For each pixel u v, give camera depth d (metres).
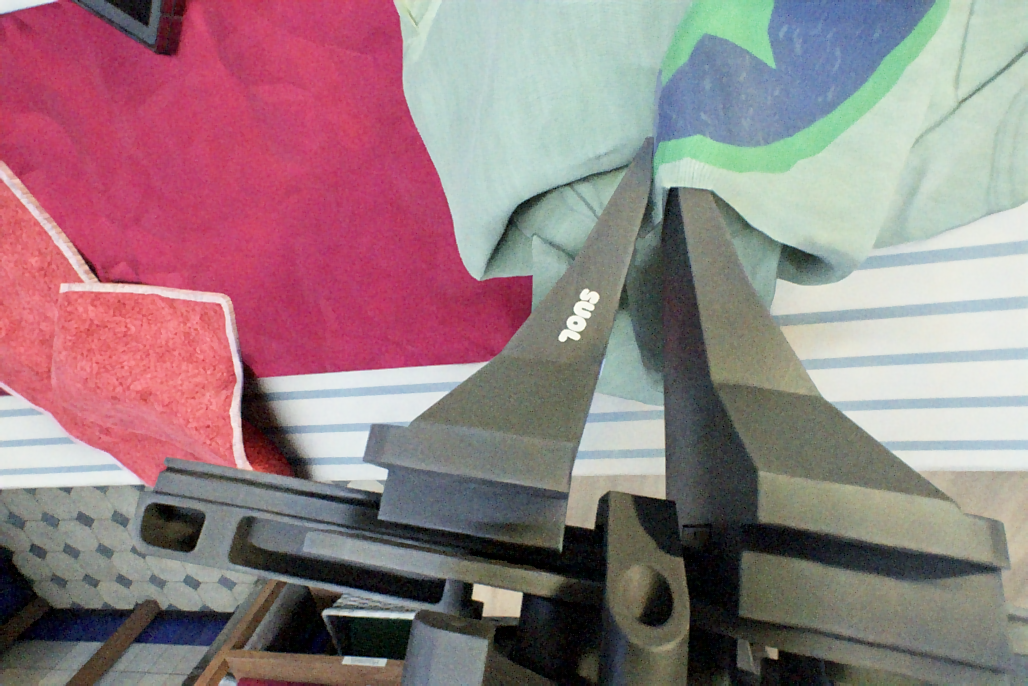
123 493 1.787
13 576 2.103
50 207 0.310
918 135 0.188
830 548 0.066
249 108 0.264
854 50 0.107
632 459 0.315
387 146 0.260
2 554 2.053
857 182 0.120
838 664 0.082
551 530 0.080
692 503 0.095
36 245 0.314
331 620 1.485
